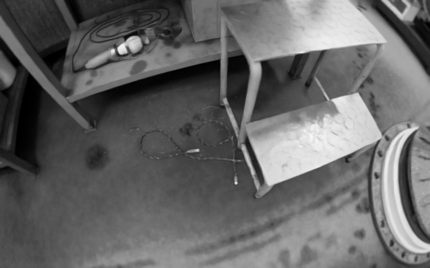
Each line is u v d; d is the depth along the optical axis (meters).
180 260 0.662
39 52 0.876
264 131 0.605
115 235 0.690
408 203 0.595
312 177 0.780
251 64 0.429
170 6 0.842
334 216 0.714
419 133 0.639
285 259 0.658
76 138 0.849
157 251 0.673
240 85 0.950
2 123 0.661
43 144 0.836
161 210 0.735
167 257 0.665
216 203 0.747
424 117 0.893
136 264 0.650
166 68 0.704
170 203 0.746
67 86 0.675
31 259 0.609
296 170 0.558
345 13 0.505
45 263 0.612
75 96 0.661
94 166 0.798
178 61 0.700
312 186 0.765
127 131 0.862
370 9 1.307
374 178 0.740
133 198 0.750
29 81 1.008
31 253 0.621
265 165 0.565
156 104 0.913
